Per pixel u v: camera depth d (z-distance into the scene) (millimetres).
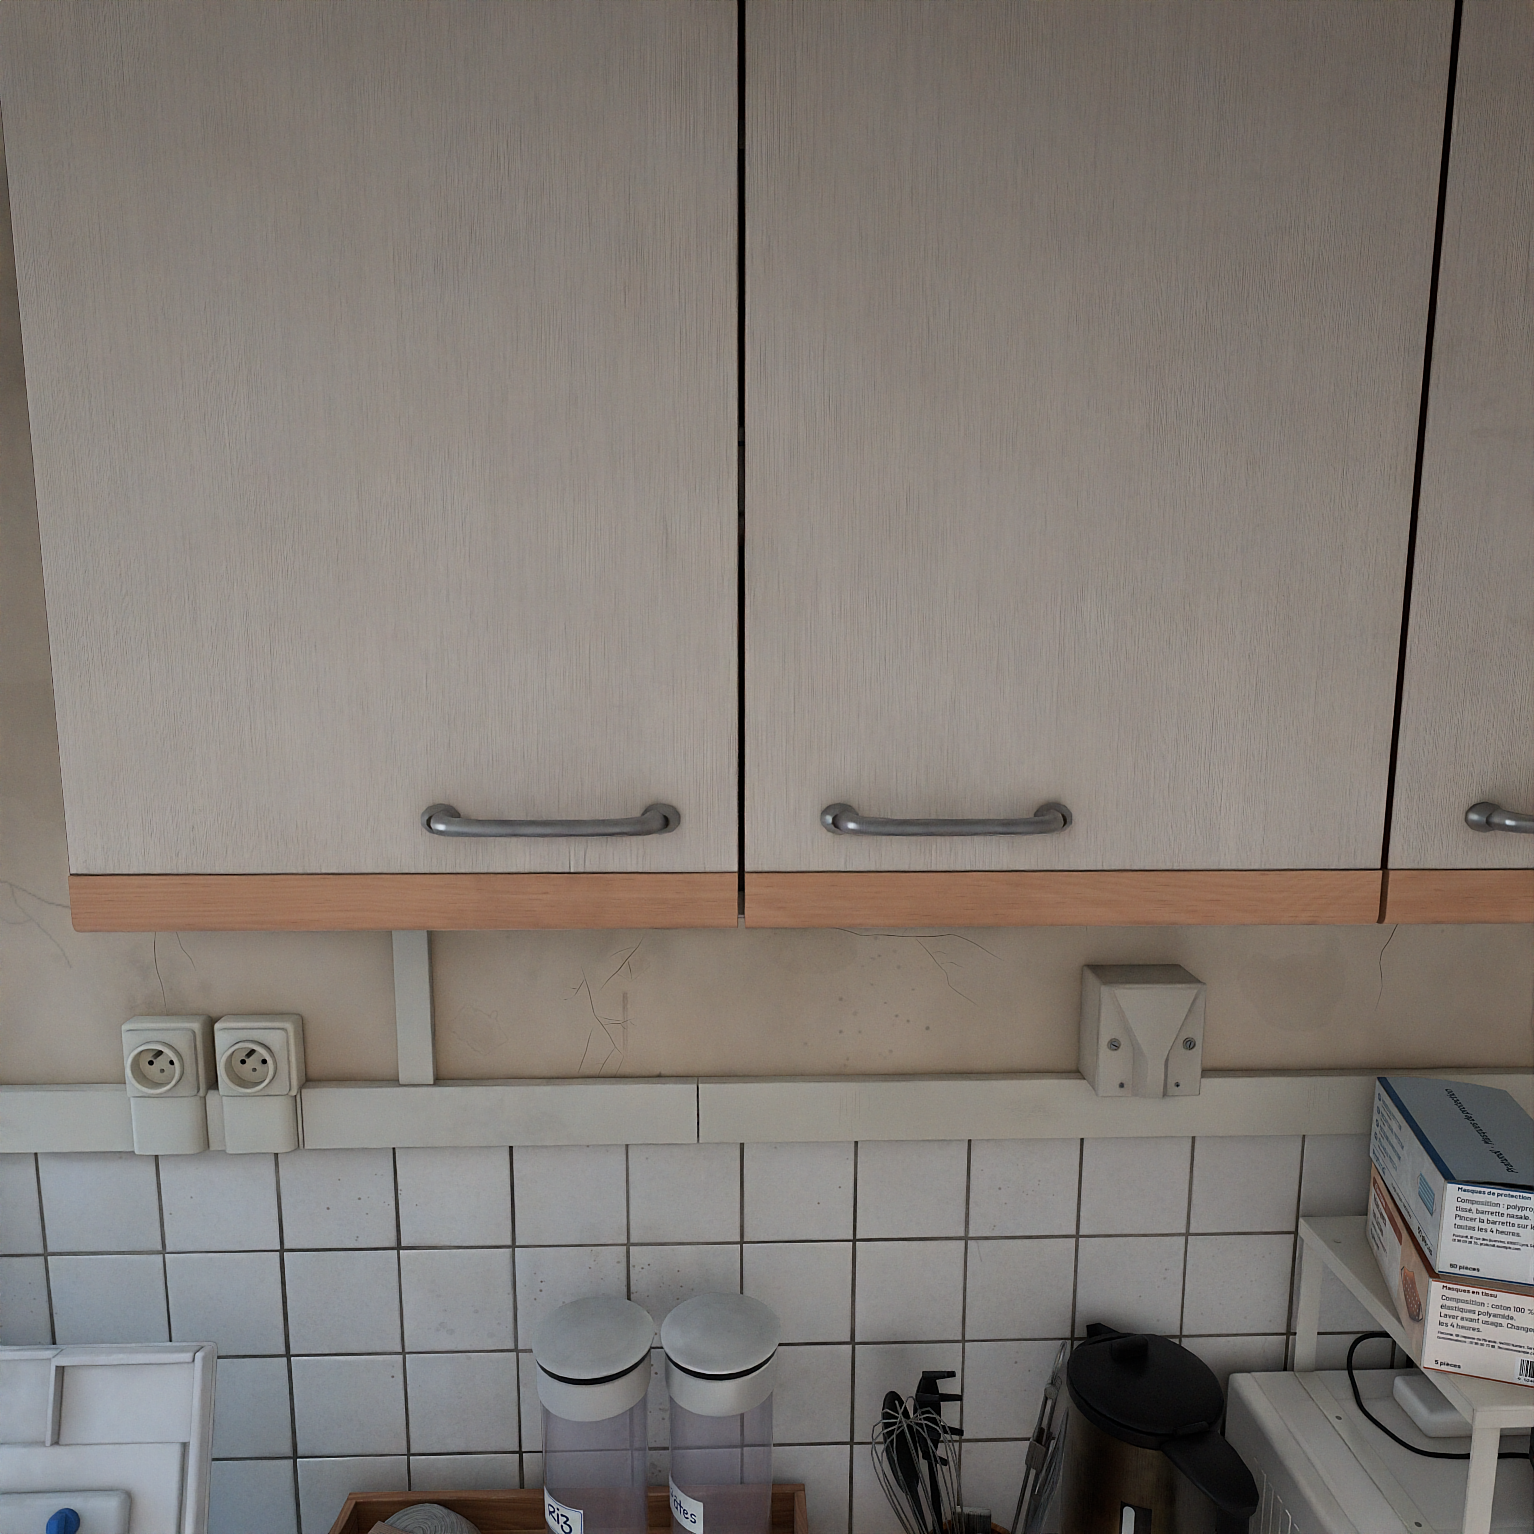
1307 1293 1055
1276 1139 1062
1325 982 1049
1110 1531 955
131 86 587
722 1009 1029
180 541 622
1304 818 672
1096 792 664
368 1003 1015
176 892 649
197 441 615
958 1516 982
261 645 632
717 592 638
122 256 599
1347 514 646
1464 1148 864
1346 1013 1055
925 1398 965
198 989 1006
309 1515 1079
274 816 647
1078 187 614
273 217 599
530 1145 1020
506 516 627
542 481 625
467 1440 1074
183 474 617
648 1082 1020
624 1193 1044
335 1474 1074
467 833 620
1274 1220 1074
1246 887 675
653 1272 1056
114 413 611
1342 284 627
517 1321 1059
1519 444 644
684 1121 1022
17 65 584
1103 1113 1038
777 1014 1032
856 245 613
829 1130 1029
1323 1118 1048
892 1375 1082
